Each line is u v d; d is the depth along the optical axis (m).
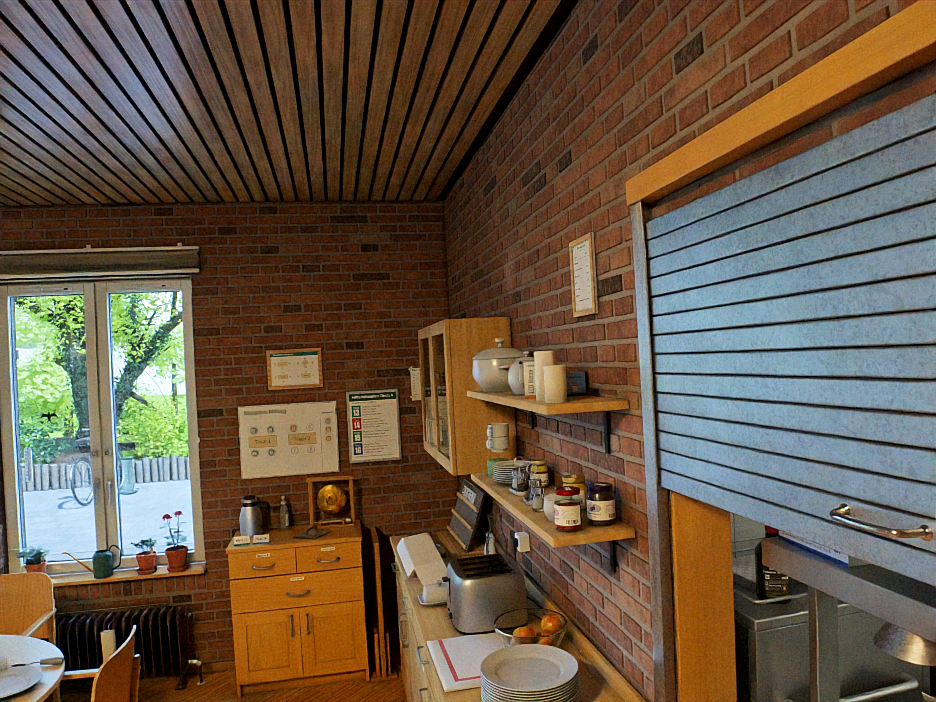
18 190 3.423
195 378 4.004
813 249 0.970
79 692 3.627
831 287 0.940
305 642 3.601
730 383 1.199
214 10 1.826
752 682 1.562
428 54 2.204
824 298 0.953
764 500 1.124
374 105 2.607
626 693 1.726
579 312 1.975
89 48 1.993
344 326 4.110
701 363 1.293
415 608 2.507
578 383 1.942
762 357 1.104
